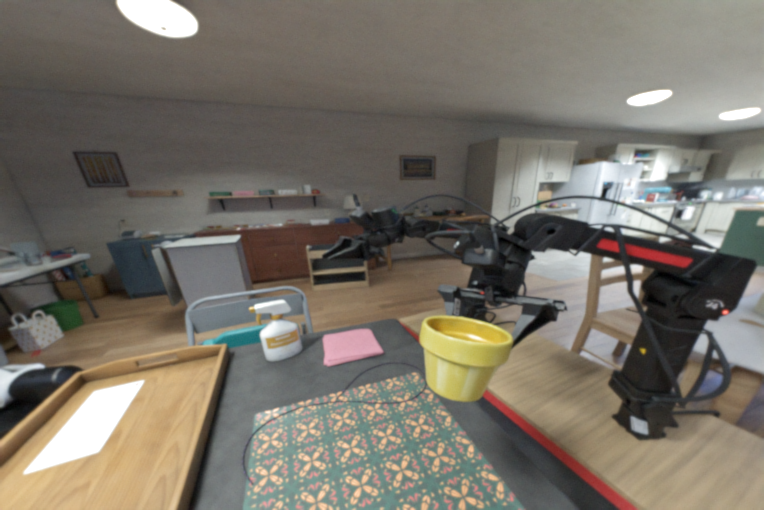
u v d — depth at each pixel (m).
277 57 1.959
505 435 0.460
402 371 0.636
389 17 1.560
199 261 1.924
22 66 1.971
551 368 0.672
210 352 0.703
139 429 0.487
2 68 1.990
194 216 3.068
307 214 3.475
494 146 3.449
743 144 5.155
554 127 4.296
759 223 3.143
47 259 2.054
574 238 0.371
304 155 3.236
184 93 2.551
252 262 3.012
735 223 3.322
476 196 3.928
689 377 0.979
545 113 3.583
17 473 0.414
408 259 4.096
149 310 2.452
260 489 0.386
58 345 1.884
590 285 1.281
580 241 0.374
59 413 0.531
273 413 0.522
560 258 3.862
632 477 0.413
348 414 0.514
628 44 1.934
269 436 0.472
